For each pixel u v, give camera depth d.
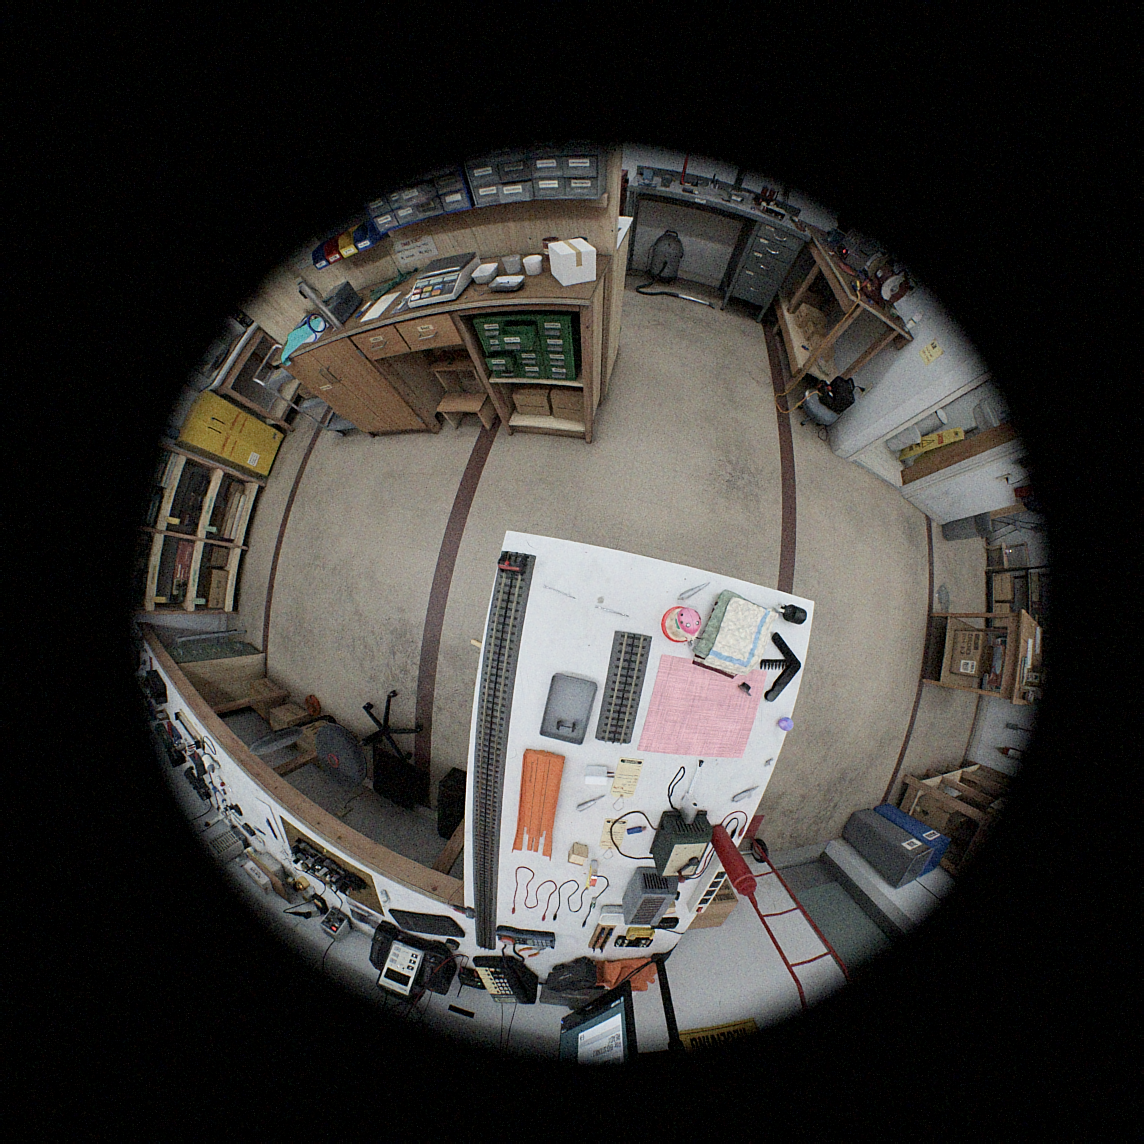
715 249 1.140
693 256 1.270
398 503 1.429
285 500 1.454
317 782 1.076
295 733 0.657
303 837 0.450
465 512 1.419
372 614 1.399
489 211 0.345
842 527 1.399
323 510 1.439
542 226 0.433
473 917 0.432
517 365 0.880
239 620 1.414
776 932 0.659
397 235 0.373
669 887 0.387
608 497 1.414
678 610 0.434
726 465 1.420
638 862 0.454
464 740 1.363
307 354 0.587
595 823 0.461
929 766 1.286
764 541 1.398
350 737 0.881
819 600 1.379
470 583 1.401
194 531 0.929
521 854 0.457
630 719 0.462
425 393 1.182
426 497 1.427
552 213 0.385
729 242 1.034
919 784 1.112
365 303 0.546
